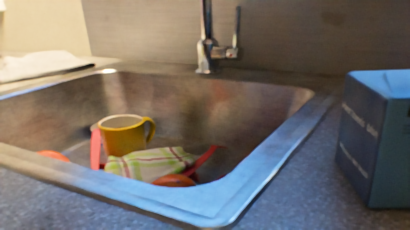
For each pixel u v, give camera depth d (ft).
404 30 1.962
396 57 2.038
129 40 2.948
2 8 3.542
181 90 2.387
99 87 2.606
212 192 0.983
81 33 3.192
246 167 1.112
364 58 2.123
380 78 0.902
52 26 3.340
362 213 0.881
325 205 0.919
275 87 2.048
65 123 2.400
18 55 3.460
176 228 0.853
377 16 1.997
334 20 2.115
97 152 2.207
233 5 2.381
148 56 2.921
